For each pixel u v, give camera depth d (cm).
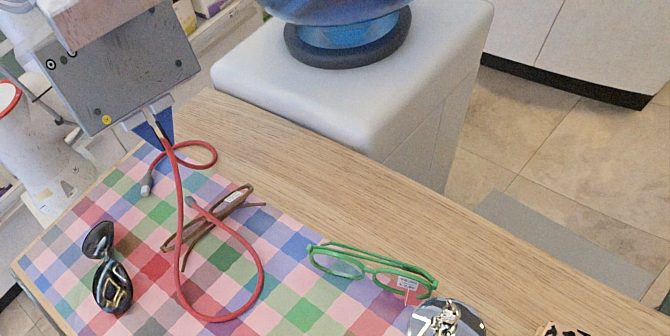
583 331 36.0
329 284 43.4
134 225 52.6
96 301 47.2
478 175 155.1
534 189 147.6
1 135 60.5
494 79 173.5
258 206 49.5
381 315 40.9
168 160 56.2
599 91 154.8
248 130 55.4
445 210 44.1
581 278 38.0
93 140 155.1
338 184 48.5
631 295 83.4
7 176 150.9
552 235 92.9
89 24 24.3
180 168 55.0
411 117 53.1
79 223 55.1
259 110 56.6
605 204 139.2
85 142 155.2
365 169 48.6
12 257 162.8
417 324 36.5
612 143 148.3
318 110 50.7
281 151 52.5
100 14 24.2
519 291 38.8
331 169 49.6
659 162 141.2
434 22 52.8
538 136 156.6
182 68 35.8
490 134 161.9
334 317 41.9
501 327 37.9
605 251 88.9
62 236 54.9
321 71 53.1
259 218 48.7
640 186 139.0
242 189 49.0
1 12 56.1
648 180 139.3
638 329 35.0
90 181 76.4
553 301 37.7
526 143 156.5
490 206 99.3
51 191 72.5
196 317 44.8
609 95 153.6
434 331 35.8
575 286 37.8
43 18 58.1
